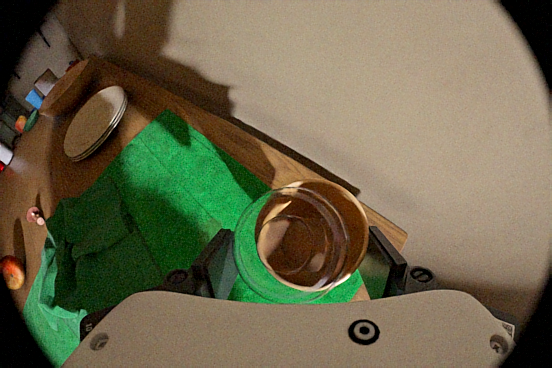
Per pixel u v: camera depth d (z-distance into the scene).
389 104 0.144
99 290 0.161
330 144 0.245
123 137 0.284
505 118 0.072
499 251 0.144
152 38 0.271
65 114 0.357
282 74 0.195
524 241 0.103
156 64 0.359
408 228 0.270
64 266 0.160
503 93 0.064
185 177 0.240
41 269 0.176
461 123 0.106
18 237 0.200
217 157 0.250
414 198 0.211
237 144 0.262
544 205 0.068
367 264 0.091
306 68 0.169
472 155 0.115
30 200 0.241
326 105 0.195
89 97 0.367
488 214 0.134
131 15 0.232
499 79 0.061
